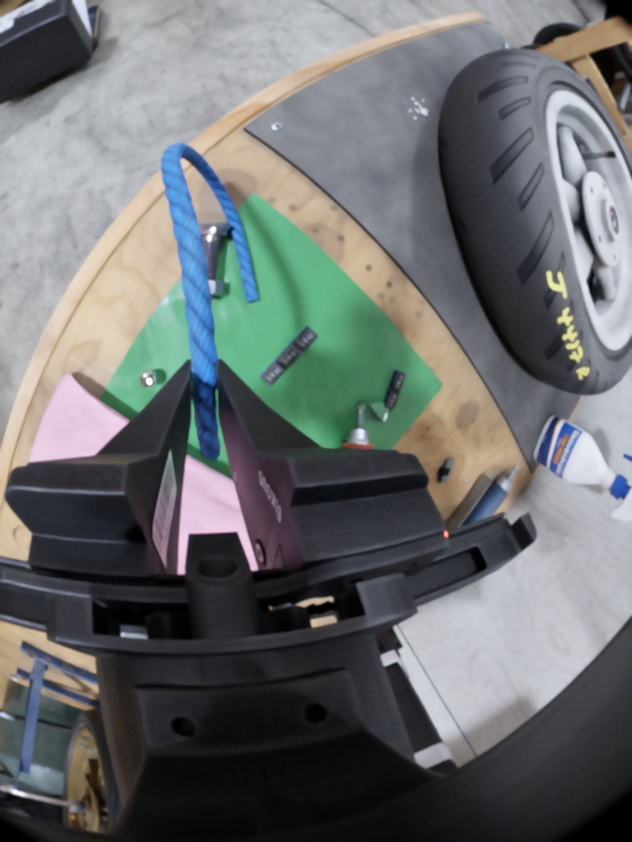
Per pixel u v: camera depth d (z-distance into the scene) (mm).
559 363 229
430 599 66
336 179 217
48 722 376
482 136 145
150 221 201
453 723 266
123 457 59
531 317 214
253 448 76
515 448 404
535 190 141
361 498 59
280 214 225
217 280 216
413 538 53
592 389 245
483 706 257
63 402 216
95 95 549
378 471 56
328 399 294
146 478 59
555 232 153
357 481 54
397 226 244
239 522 305
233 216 206
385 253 258
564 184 182
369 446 283
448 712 289
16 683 482
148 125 703
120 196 802
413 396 317
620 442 332
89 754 272
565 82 94
